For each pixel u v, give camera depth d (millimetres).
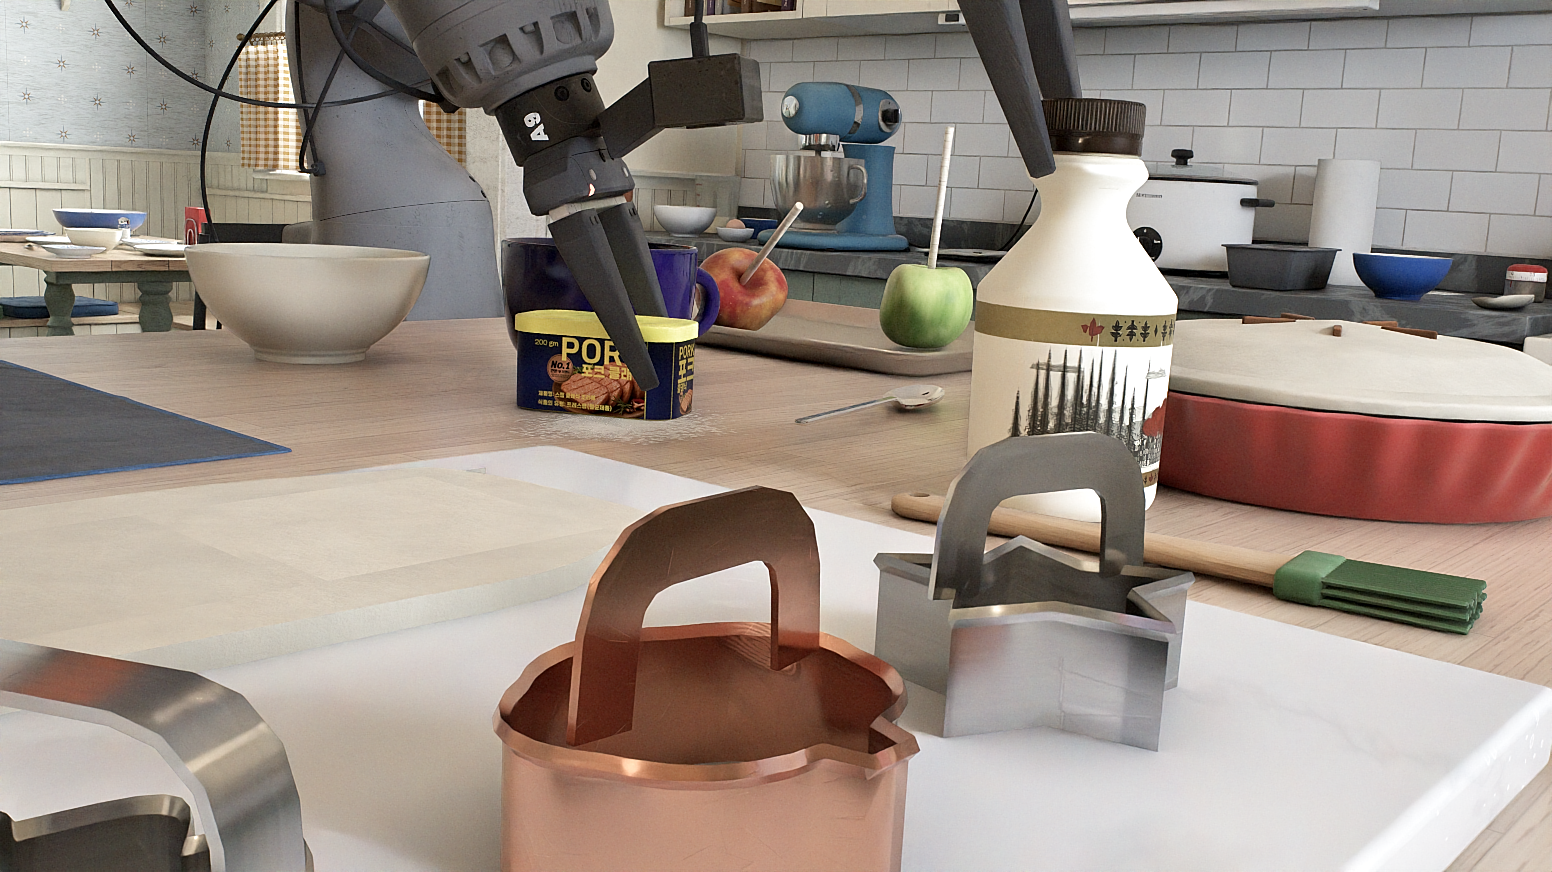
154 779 237
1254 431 581
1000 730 279
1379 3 2529
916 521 544
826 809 202
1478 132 2596
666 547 209
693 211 3244
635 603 205
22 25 5187
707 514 216
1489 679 326
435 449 635
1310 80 2791
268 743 143
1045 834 235
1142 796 252
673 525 209
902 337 1122
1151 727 273
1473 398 569
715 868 195
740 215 3818
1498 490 577
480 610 336
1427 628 435
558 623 332
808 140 2952
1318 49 2775
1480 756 280
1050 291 536
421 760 251
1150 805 248
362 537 373
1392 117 2694
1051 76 596
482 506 415
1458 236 2636
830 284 2889
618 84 3494
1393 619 439
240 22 5503
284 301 843
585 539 383
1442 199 2649
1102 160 540
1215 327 669
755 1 3380
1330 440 569
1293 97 2816
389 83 707
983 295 561
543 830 199
